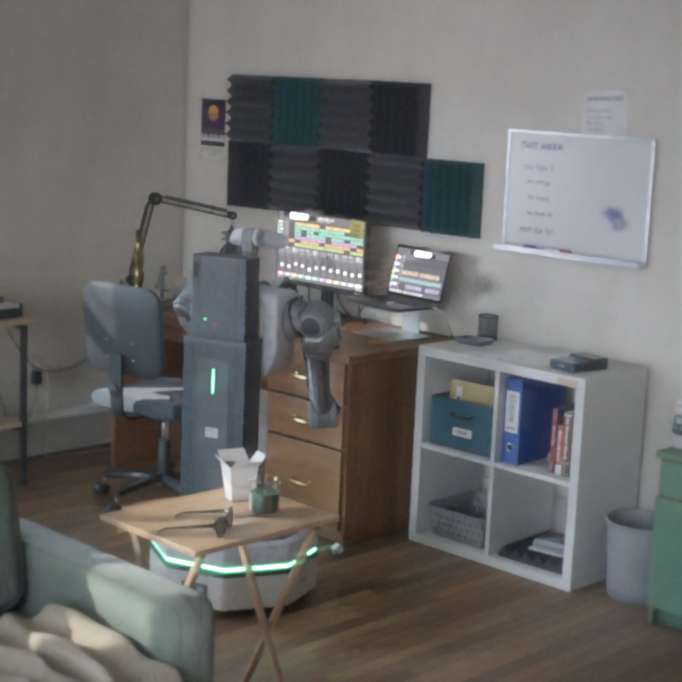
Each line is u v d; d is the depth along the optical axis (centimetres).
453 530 566.5
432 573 539.6
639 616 504.5
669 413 537.8
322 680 439.6
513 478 555.3
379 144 622.5
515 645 473.7
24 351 617.5
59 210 667.8
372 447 568.8
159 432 679.5
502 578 537.5
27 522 381.4
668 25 522.6
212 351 480.7
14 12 635.4
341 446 558.3
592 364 527.0
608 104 543.2
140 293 567.7
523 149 571.0
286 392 579.1
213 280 478.6
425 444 567.9
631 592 514.6
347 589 518.8
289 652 459.9
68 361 684.2
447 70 595.3
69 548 362.4
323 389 502.5
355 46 629.4
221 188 698.4
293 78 652.1
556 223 563.5
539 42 562.4
